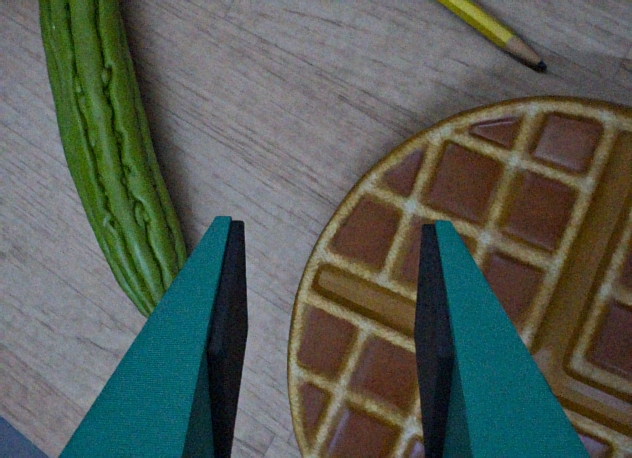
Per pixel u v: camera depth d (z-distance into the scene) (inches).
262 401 14.71
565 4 12.96
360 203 12.55
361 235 12.54
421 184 12.16
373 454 12.43
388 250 12.35
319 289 12.79
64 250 16.27
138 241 14.23
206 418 4.77
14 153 16.77
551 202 11.56
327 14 14.39
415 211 12.19
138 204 14.34
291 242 14.56
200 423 4.54
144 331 4.74
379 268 12.39
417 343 5.88
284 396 14.56
